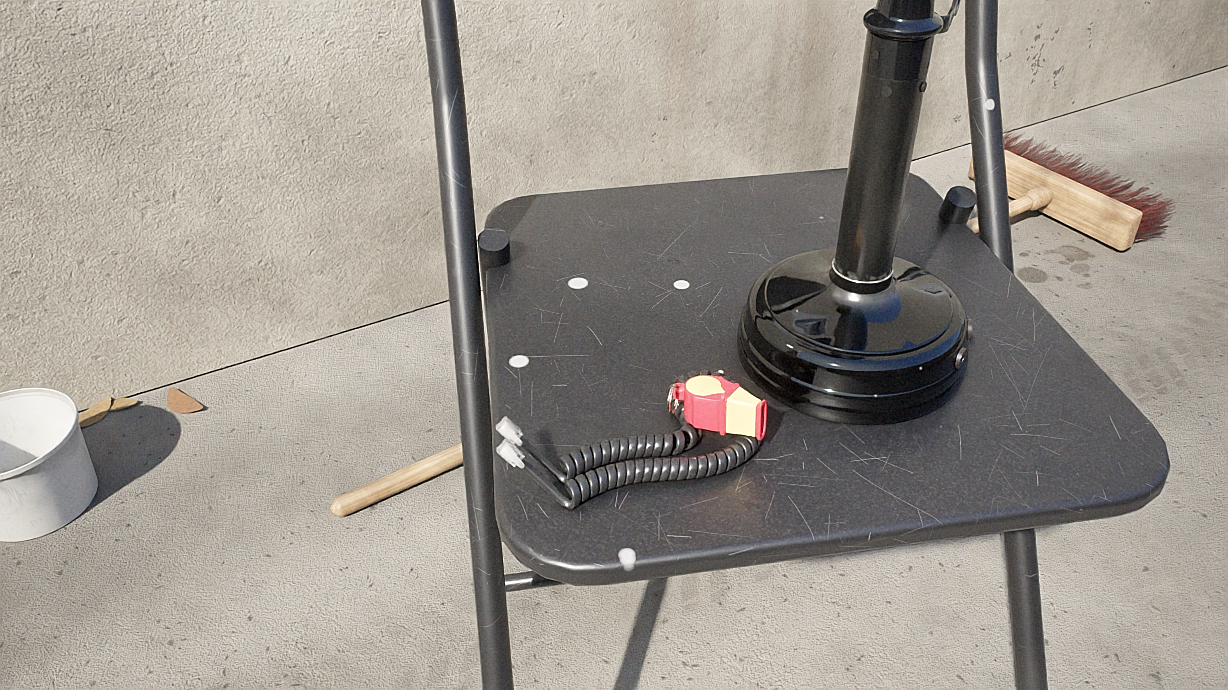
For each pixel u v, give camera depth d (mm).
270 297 1307
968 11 692
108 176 1125
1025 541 724
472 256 661
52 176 1096
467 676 940
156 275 1215
